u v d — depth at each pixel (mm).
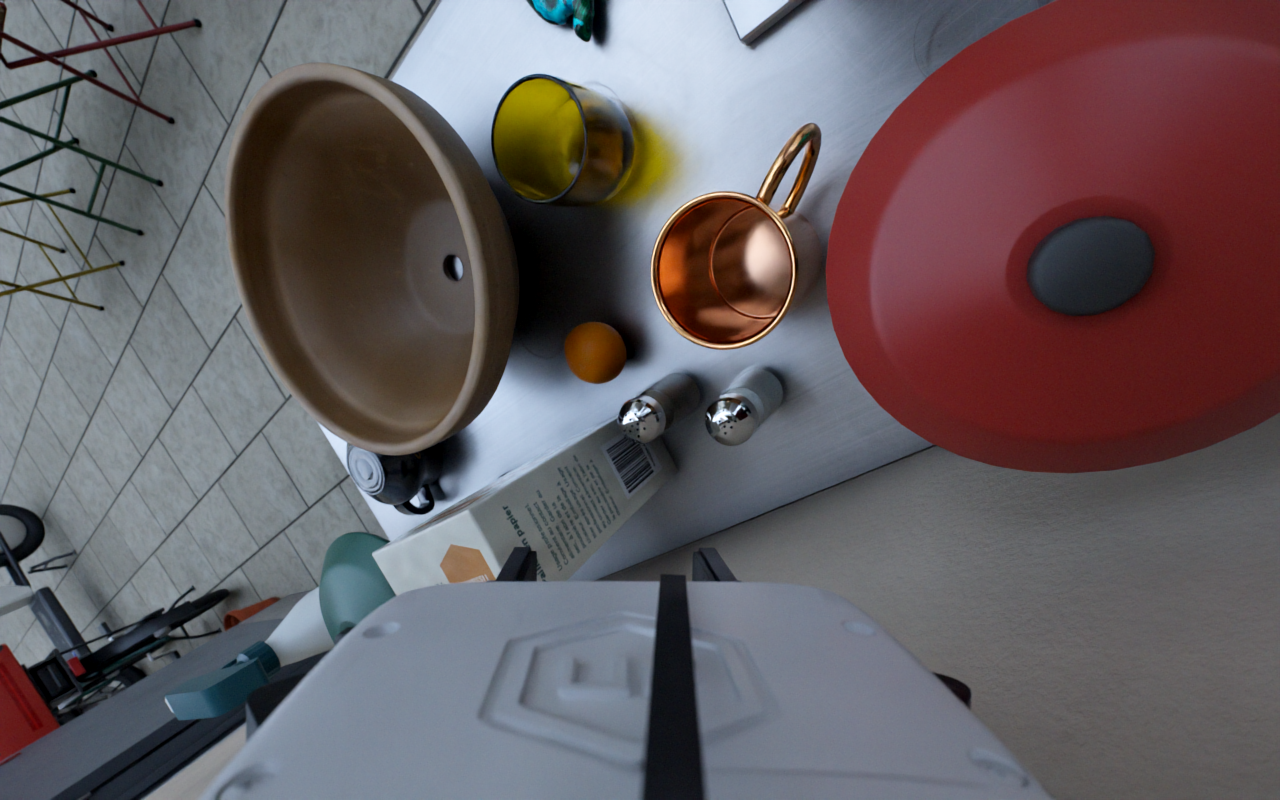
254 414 2471
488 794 55
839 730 67
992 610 207
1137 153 147
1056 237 150
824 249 383
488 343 382
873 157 191
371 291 545
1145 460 183
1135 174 147
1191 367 157
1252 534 176
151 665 4126
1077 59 152
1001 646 189
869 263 191
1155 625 164
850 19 338
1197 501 201
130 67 2131
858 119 351
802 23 350
